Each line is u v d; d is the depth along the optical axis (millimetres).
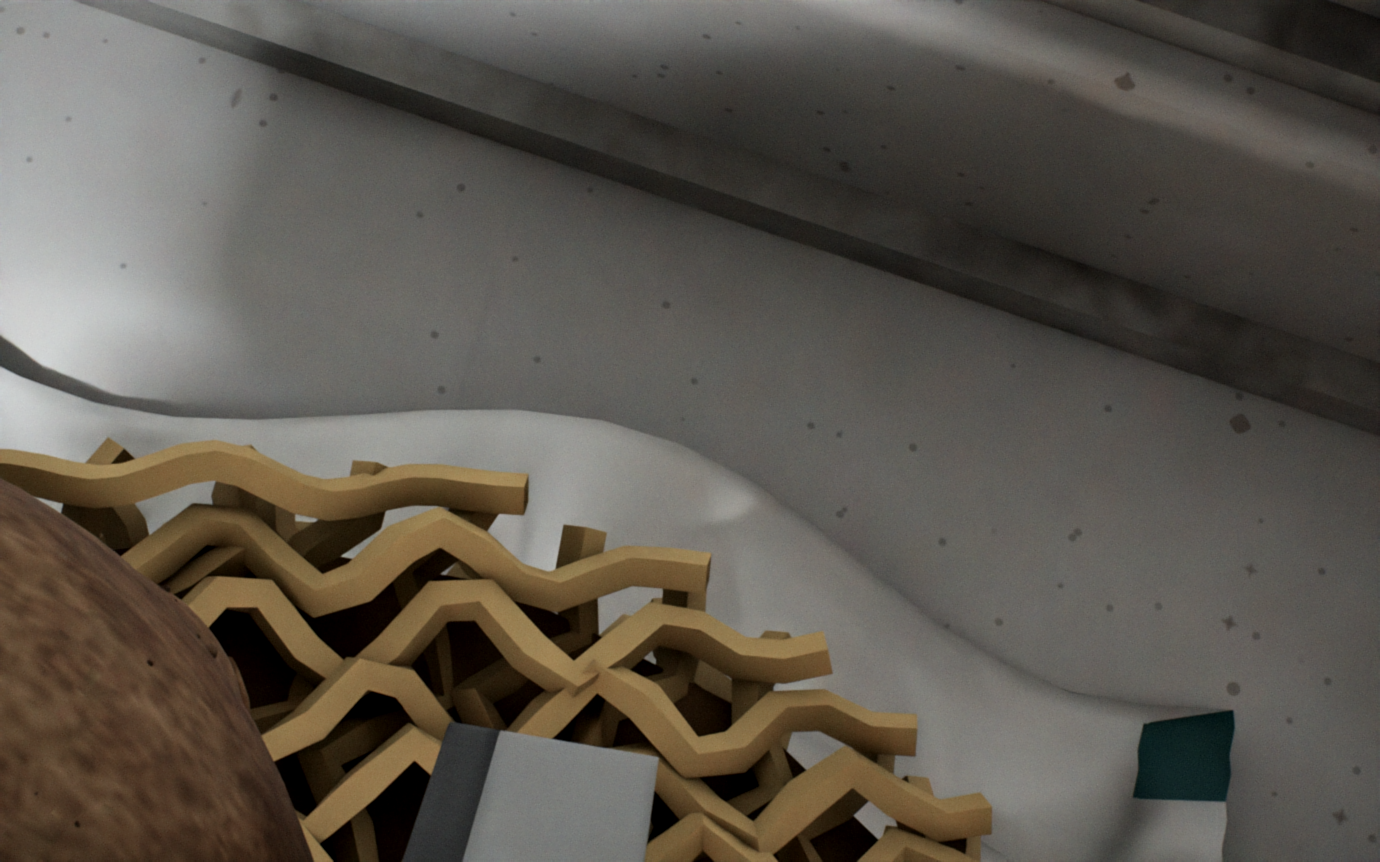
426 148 249
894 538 244
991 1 227
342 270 244
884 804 181
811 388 247
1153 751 240
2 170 242
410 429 227
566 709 179
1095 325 250
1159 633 245
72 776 92
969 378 250
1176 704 244
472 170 249
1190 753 239
